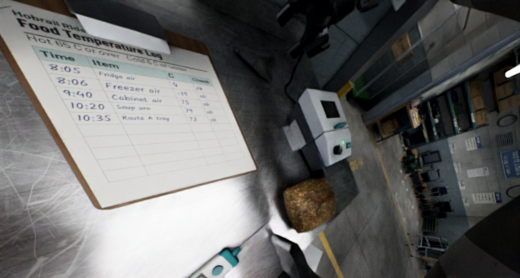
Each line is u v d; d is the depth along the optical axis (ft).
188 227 0.687
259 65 1.060
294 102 1.321
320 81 2.457
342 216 6.075
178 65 0.757
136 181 0.590
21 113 0.460
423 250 13.570
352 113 8.511
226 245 0.780
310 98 0.943
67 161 0.494
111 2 0.597
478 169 13.085
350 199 1.719
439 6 6.035
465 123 12.468
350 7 0.792
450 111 12.729
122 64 0.619
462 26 5.838
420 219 15.983
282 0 1.120
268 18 1.154
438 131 13.573
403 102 7.591
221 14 0.989
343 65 2.272
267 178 1.016
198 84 0.805
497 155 11.926
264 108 1.100
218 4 0.949
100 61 0.579
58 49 0.517
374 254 7.416
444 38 6.293
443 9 5.995
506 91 9.913
